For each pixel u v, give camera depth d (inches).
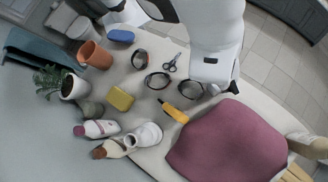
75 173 10.34
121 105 18.58
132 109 19.52
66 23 55.59
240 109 12.29
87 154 14.20
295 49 39.07
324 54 31.32
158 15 6.51
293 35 39.52
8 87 10.99
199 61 7.30
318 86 33.38
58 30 54.52
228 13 4.25
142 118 18.87
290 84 39.09
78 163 11.87
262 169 10.91
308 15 22.01
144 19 26.35
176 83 18.25
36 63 21.40
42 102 15.99
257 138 10.90
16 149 6.72
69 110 20.09
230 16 4.41
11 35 14.79
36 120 12.20
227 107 12.78
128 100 18.37
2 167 3.52
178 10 5.36
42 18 45.11
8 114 8.50
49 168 8.49
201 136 13.68
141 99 19.35
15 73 14.54
